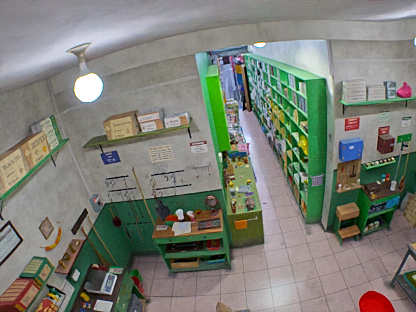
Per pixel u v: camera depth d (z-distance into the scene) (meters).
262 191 4.856
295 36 2.111
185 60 2.438
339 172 3.006
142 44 2.173
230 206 3.521
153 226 3.464
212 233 2.931
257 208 3.362
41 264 1.560
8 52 0.501
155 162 2.982
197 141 2.851
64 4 0.333
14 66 0.711
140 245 3.669
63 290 1.901
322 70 2.636
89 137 2.838
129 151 2.919
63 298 1.859
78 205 2.626
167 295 2.987
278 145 5.263
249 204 3.366
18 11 0.298
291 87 3.500
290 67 3.830
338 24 2.006
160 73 2.500
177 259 3.496
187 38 2.154
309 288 2.654
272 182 5.070
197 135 2.818
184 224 3.107
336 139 2.808
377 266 2.559
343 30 2.030
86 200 2.824
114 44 1.427
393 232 2.963
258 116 8.463
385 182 2.987
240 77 11.108
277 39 2.136
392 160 2.819
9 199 1.552
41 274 1.518
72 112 2.686
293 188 4.493
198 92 2.594
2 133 1.564
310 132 3.040
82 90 0.984
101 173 3.071
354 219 3.157
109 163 2.997
